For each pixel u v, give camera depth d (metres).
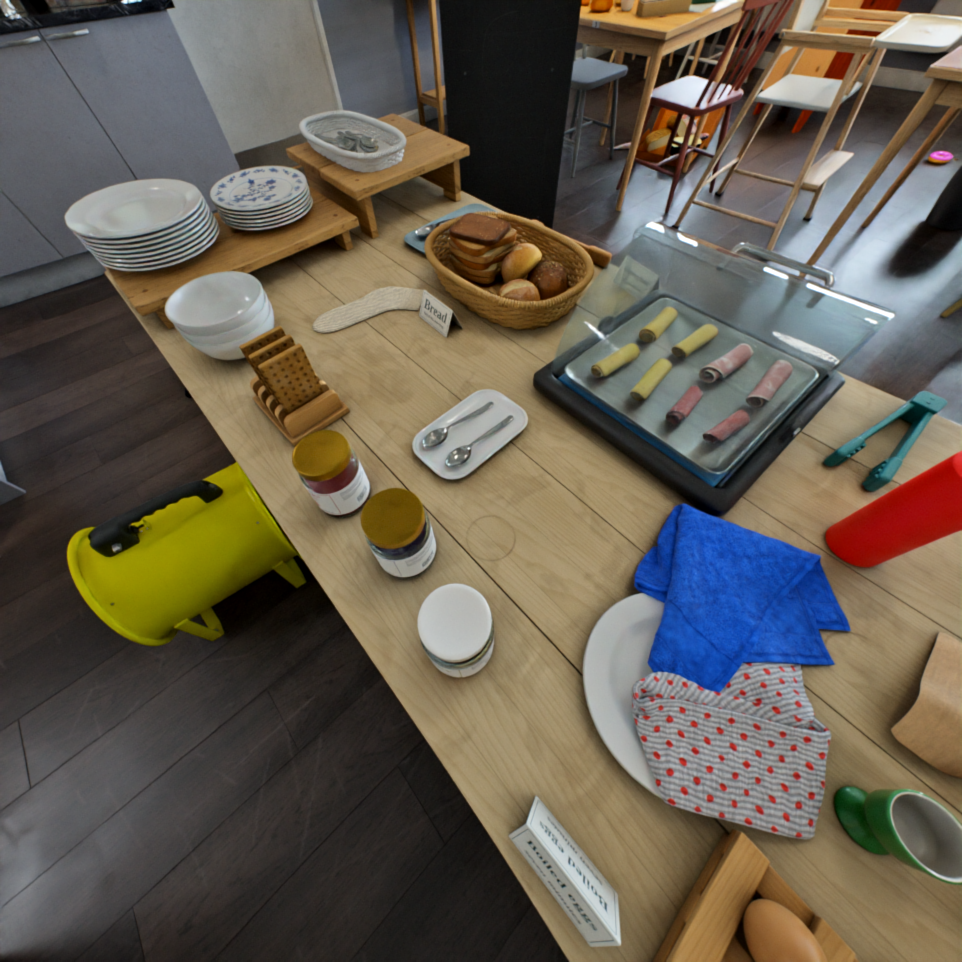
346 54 2.885
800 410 0.568
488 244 0.749
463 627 0.364
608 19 2.045
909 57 3.206
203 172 2.296
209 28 2.417
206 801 1.012
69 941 0.905
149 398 1.784
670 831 0.362
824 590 0.465
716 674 0.399
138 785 1.037
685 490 0.518
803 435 0.589
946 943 0.327
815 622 0.442
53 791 1.042
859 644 0.438
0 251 2.019
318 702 1.116
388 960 0.863
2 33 1.710
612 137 2.840
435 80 3.065
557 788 0.379
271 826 0.980
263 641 1.209
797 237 2.285
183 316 0.682
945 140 2.791
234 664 1.177
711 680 0.398
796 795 0.355
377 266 0.874
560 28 1.231
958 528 0.393
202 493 0.989
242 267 0.782
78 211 0.748
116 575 0.940
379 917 0.894
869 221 2.269
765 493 0.540
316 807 0.995
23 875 0.964
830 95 1.877
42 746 1.094
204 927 0.902
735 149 2.928
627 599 0.453
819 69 2.776
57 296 2.223
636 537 0.512
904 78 3.261
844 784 0.377
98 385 1.838
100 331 2.051
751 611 0.437
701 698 0.387
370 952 0.869
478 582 0.489
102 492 1.522
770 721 0.370
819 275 0.562
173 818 0.999
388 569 0.471
